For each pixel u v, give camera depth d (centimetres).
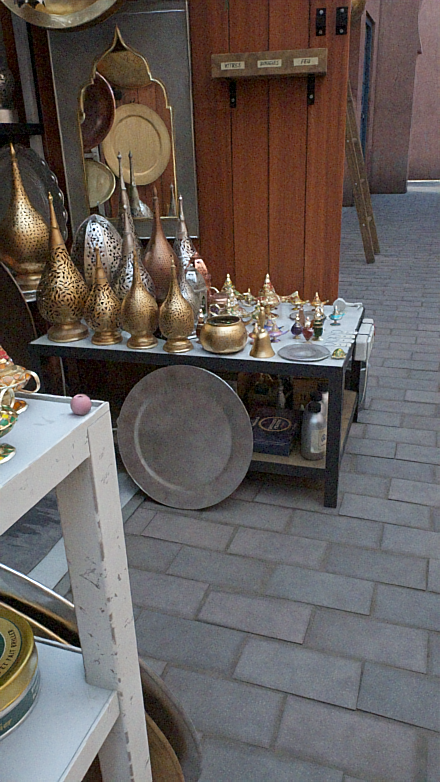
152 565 127.7
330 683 98.4
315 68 155.7
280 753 88.0
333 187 176.4
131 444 149.3
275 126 172.6
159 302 171.3
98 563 42.0
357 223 607.5
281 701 96.0
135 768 50.8
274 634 108.6
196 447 144.1
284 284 189.9
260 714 93.6
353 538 133.7
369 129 838.4
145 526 140.8
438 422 185.7
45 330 178.0
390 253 449.0
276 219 182.6
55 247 147.4
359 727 91.1
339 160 173.3
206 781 84.2
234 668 102.4
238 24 164.2
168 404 145.3
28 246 172.6
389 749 87.7
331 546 131.9
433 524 137.9
